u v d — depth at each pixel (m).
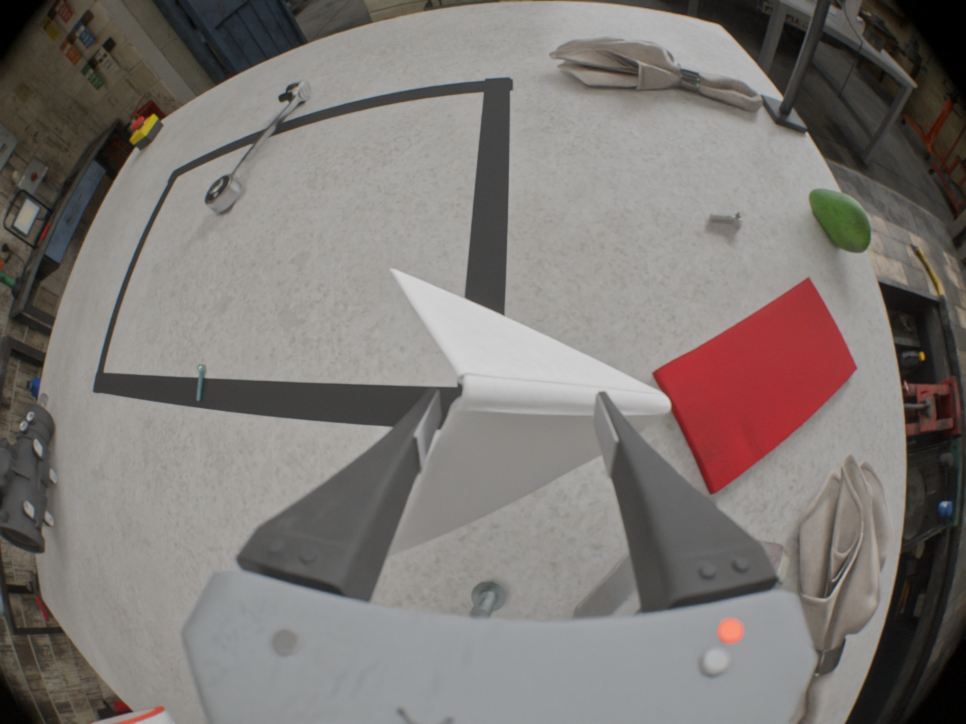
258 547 0.079
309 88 0.434
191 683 0.237
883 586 0.149
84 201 0.838
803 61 0.203
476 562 0.245
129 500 0.313
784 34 1.528
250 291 0.348
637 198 0.302
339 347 0.309
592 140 0.329
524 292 0.294
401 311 0.308
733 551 0.070
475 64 0.401
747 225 0.277
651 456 0.114
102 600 0.283
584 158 0.323
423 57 0.428
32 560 0.651
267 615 0.056
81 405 0.381
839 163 1.105
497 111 0.361
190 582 0.273
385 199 0.346
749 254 0.269
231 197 0.383
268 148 0.424
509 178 0.329
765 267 0.263
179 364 0.344
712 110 0.323
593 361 0.209
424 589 0.245
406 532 0.193
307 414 0.297
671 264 0.280
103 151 1.014
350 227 0.344
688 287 0.272
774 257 0.264
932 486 0.665
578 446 0.188
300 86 0.414
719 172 0.297
